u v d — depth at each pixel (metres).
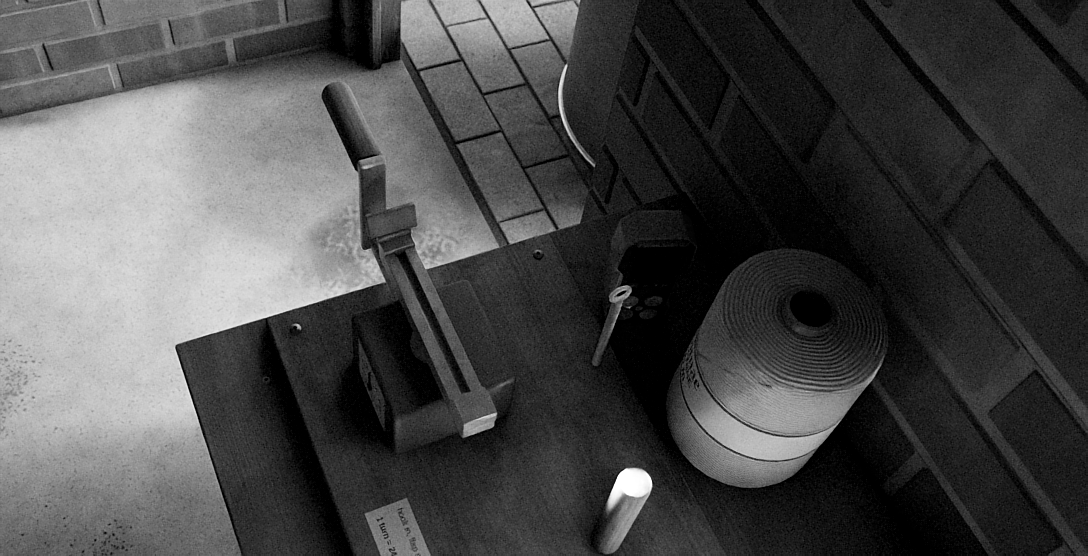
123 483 1.694
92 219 1.960
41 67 1.997
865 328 0.746
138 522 1.663
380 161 0.805
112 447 1.724
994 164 0.673
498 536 0.795
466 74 2.289
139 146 2.066
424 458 0.822
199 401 0.843
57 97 2.071
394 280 0.798
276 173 2.074
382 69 2.264
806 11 0.797
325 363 0.856
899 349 0.818
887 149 0.760
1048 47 0.610
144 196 2.003
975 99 0.669
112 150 2.052
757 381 0.726
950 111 0.695
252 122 2.137
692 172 1.032
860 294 0.762
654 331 0.936
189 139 2.092
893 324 0.816
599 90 2.035
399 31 2.213
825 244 0.868
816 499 0.867
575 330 0.905
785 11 0.821
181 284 1.909
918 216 0.756
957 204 0.714
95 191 1.995
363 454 0.817
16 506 1.651
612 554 0.799
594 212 1.283
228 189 2.038
